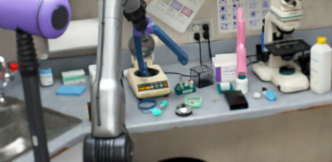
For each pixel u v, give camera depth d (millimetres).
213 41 3496
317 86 3042
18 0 2003
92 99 2149
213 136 3670
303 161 3819
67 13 2006
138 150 3617
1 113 3055
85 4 3346
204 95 3118
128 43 3440
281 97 3046
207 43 3489
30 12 1961
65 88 3232
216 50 3508
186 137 3643
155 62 3469
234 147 3712
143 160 3639
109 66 2181
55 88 3275
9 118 3096
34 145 2121
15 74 3310
